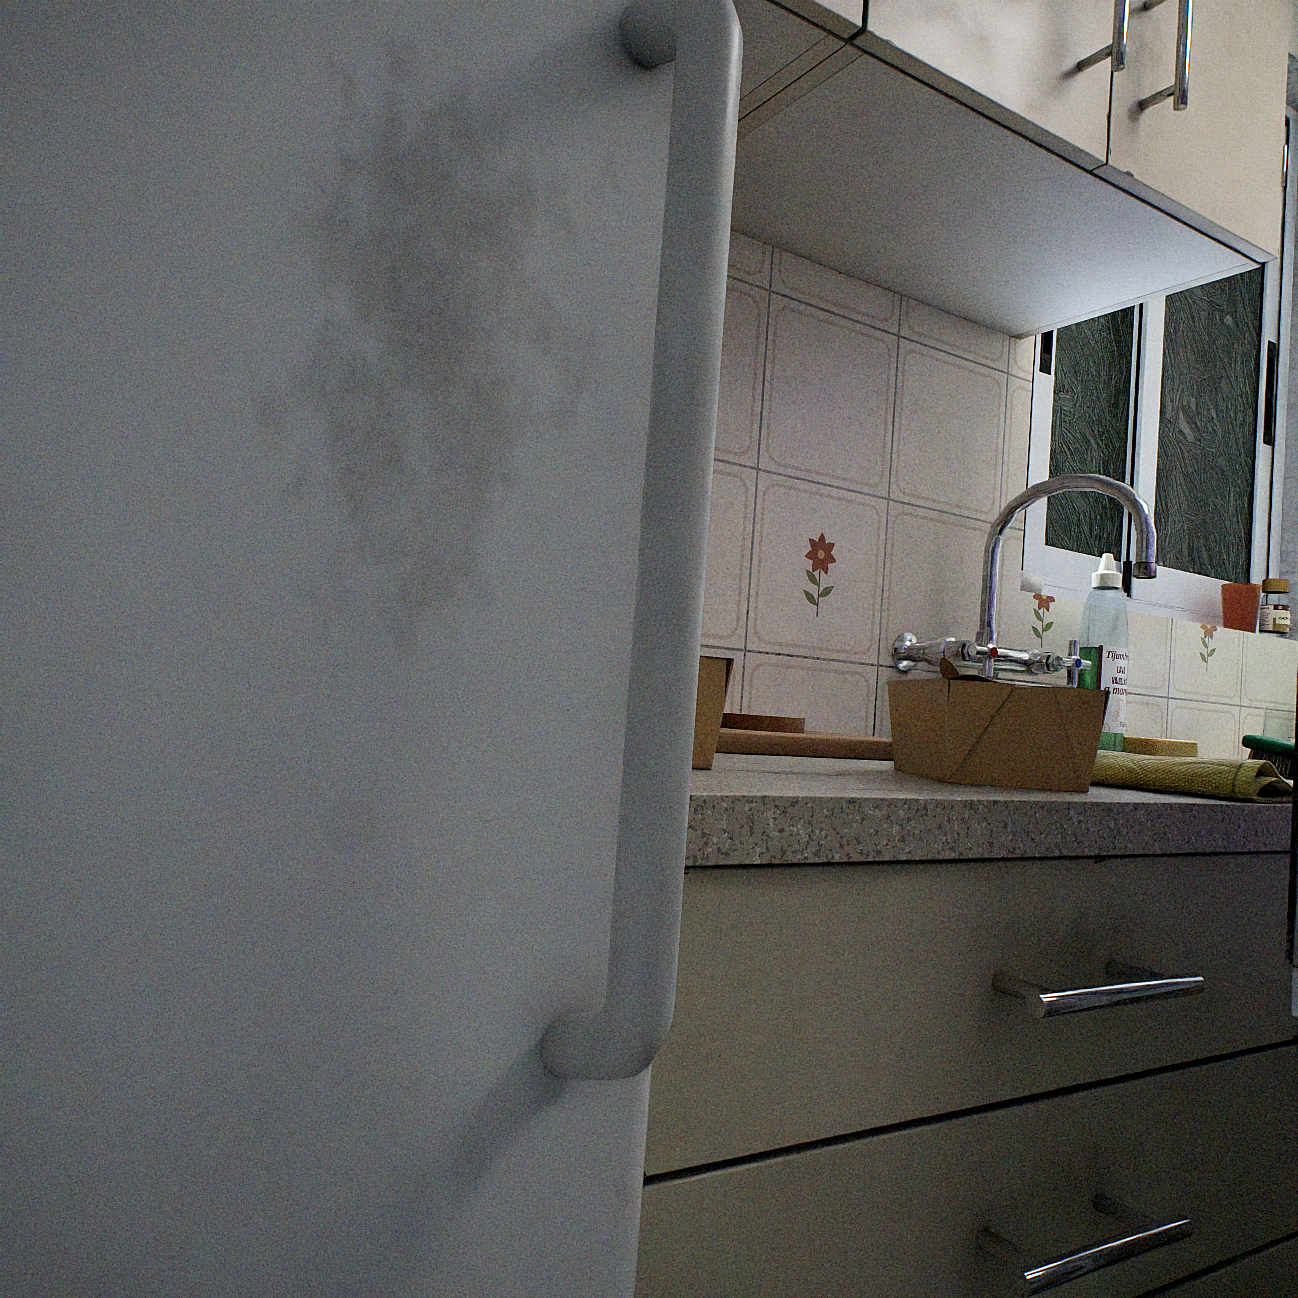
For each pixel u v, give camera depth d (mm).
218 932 249
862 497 1231
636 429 311
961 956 527
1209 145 1032
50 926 230
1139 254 1112
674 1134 434
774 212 1078
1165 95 949
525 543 292
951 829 515
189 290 246
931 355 1293
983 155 941
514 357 290
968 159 950
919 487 1282
